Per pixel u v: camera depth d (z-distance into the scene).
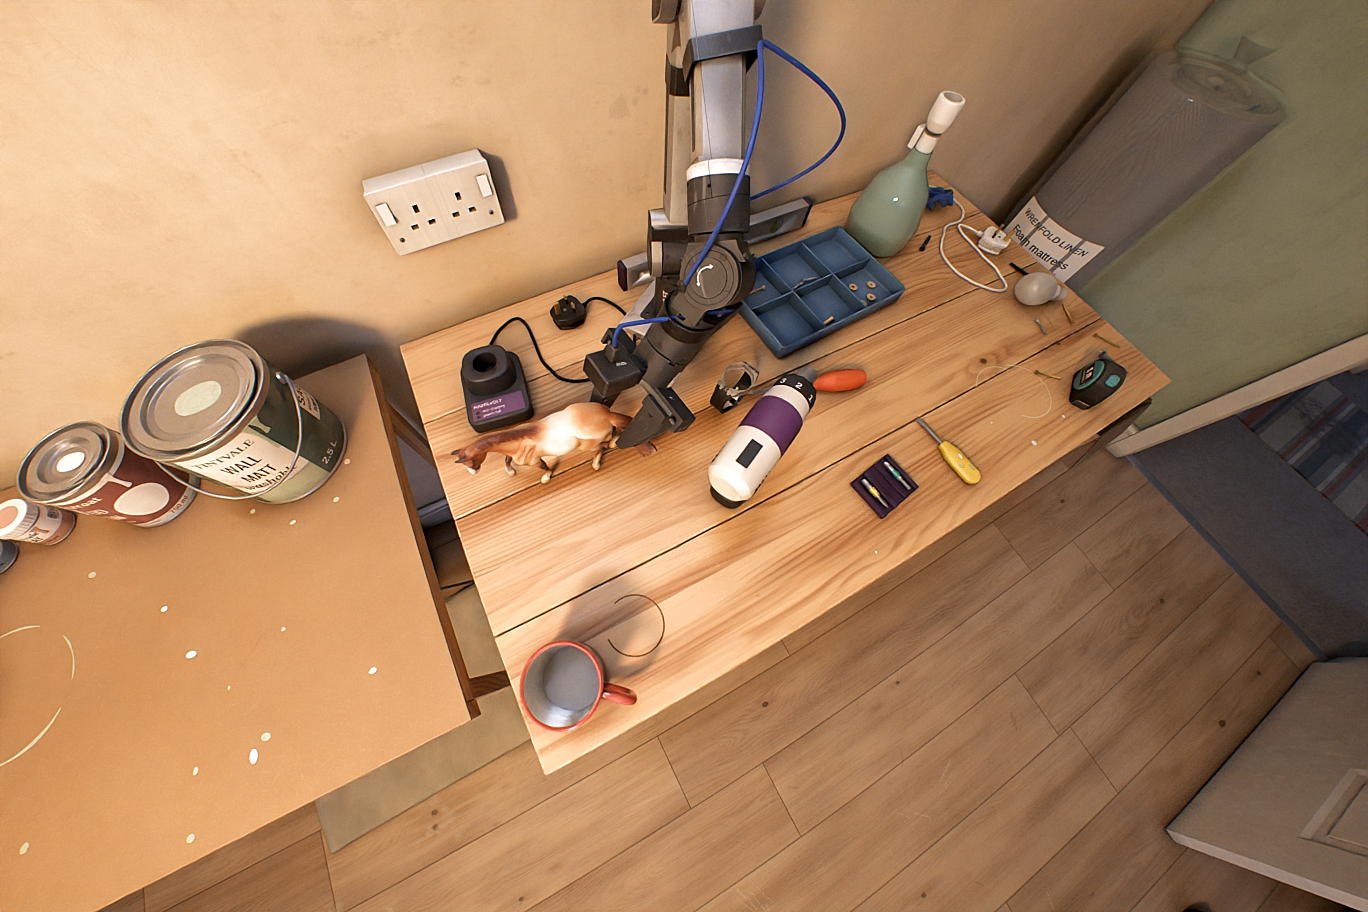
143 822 0.399
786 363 0.682
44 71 0.305
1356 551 1.358
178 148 0.379
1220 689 1.162
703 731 1.096
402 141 0.465
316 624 0.488
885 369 0.685
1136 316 1.286
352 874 0.938
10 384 0.464
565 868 0.963
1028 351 0.715
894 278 0.731
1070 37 0.805
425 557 0.541
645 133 0.593
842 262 0.782
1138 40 0.910
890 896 0.955
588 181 0.617
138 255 0.430
